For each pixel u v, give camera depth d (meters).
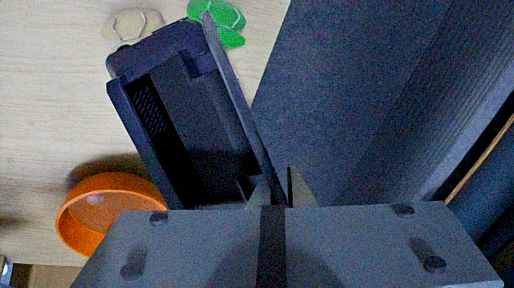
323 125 1.603
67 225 0.573
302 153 1.689
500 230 2.089
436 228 0.104
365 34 1.343
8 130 0.460
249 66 0.487
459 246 0.095
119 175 0.545
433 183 2.130
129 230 0.115
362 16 1.289
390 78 1.512
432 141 1.848
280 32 1.266
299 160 1.715
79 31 0.401
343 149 1.735
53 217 0.588
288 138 1.607
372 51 1.401
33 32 0.387
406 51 1.435
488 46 1.502
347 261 0.095
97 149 0.518
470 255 0.091
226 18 0.383
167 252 0.104
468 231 1.929
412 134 1.774
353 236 0.105
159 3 0.404
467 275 0.084
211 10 0.382
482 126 1.885
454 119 1.778
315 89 1.464
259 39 0.464
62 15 0.384
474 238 1.883
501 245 2.067
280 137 1.593
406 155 1.871
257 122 1.510
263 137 1.571
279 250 0.100
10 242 0.606
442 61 1.505
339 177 1.867
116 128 0.502
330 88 1.478
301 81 1.424
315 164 1.759
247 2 0.427
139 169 0.561
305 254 0.099
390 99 1.591
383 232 0.106
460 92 1.656
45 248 0.636
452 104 1.698
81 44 0.412
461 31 1.418
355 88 1.506
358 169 1.851
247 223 0.116
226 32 0.359
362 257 0.096
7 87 0.421
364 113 1.611
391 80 1.520
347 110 1.577
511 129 1.736
